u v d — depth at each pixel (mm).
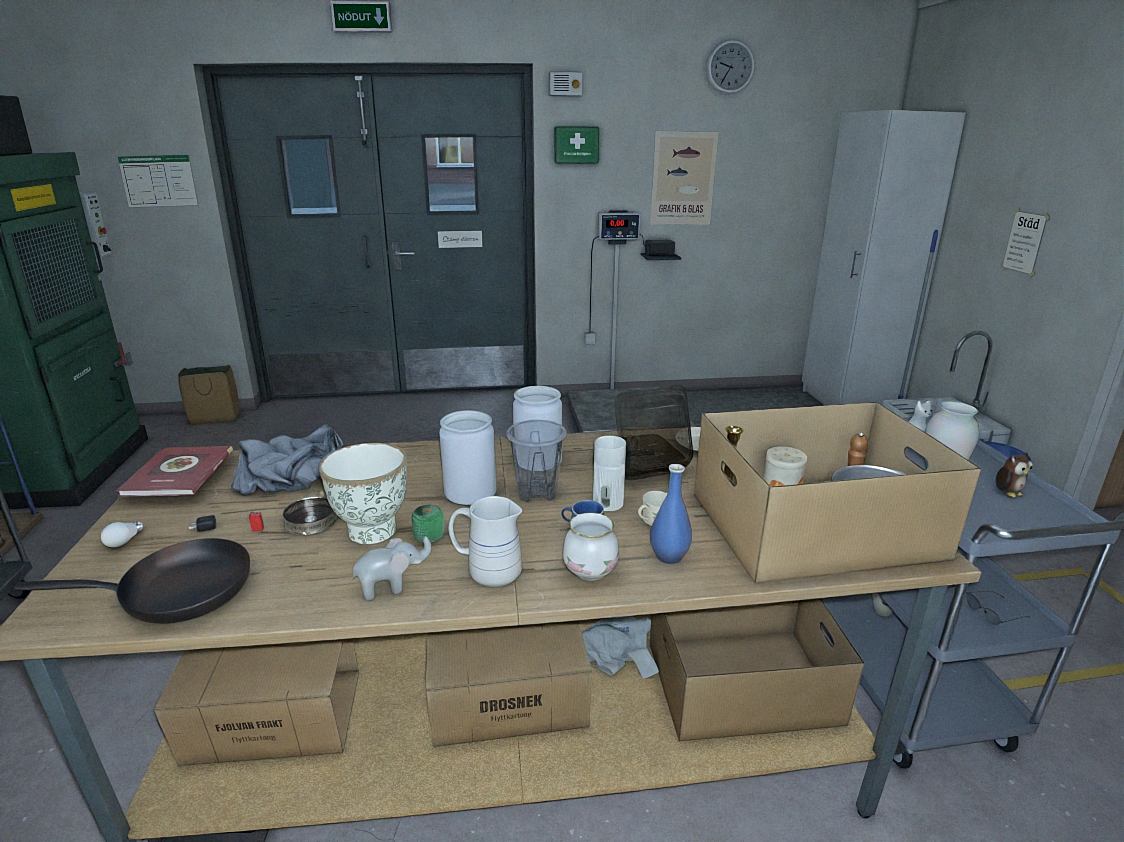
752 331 4843
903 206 3931
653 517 1606
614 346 4738
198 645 1265
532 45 3917
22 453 3250
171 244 4101
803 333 4901
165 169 3924
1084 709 2181
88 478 3489
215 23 3660
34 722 2122
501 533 1364
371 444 1613
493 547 1368
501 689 1727
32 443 3237
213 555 1489
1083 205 3037
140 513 1669
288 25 3713
